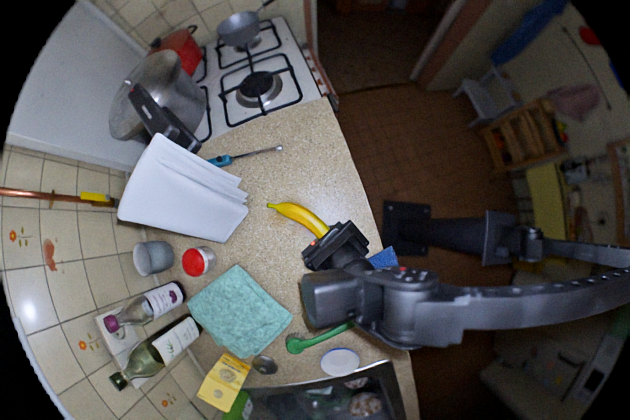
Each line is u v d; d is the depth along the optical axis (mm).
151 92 214
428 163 1299
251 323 354
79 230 175
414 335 144
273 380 380
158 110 190
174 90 264
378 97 1311
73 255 147
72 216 159
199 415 263
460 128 1308
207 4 279
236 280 350
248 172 392
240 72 441
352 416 498
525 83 698
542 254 255
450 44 741
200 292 368
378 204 1292
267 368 373
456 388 1247
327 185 391
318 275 224
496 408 1216
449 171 1298
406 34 1334
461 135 1306
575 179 451
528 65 567
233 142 394
